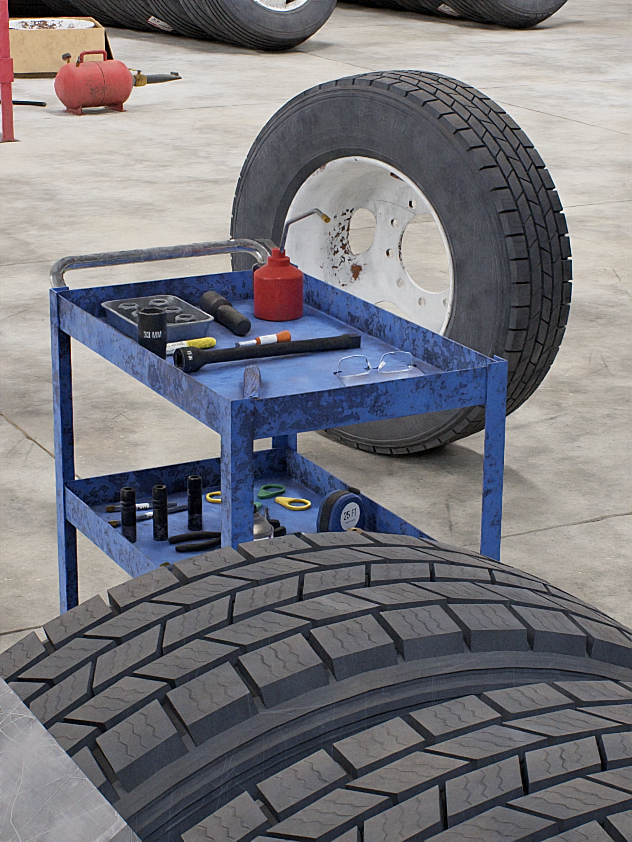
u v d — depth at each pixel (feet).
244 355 10.143
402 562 5.276
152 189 28.570
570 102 37.155
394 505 15.943
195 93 37.779
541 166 16.110
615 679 5.047
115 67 35.267
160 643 4.872
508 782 4.049
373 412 9.281
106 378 19.320
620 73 41.148
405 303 17.698
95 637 4.978
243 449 8.982
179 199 27.886
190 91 38.026
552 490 16.327
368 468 16.814
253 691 4.650
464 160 15.682
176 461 16.939
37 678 4.897
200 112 35.529
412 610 4.911
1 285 22.918
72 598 11.466
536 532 15.390
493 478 9.715
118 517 11.188
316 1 43.917
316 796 4.152
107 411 18.289
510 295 15.711
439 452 17.243
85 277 23.339
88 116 34.959
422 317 17.588
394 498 16.102
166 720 4.562
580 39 46.876
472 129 15.849
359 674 4.698
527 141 16.163
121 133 33.248
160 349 10.050
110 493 11.377
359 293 17.764
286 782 4.220
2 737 3.662
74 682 4.815
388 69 41.380
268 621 4.849
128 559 10.368
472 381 9.505
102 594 14.111
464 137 15.711
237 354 10.121
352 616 4.883
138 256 11.269
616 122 34.916
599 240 25.580
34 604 13.924
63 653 4.951
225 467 9.035
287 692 4.621
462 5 49.115
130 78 35.394
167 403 18.548
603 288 23.076
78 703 4.749
